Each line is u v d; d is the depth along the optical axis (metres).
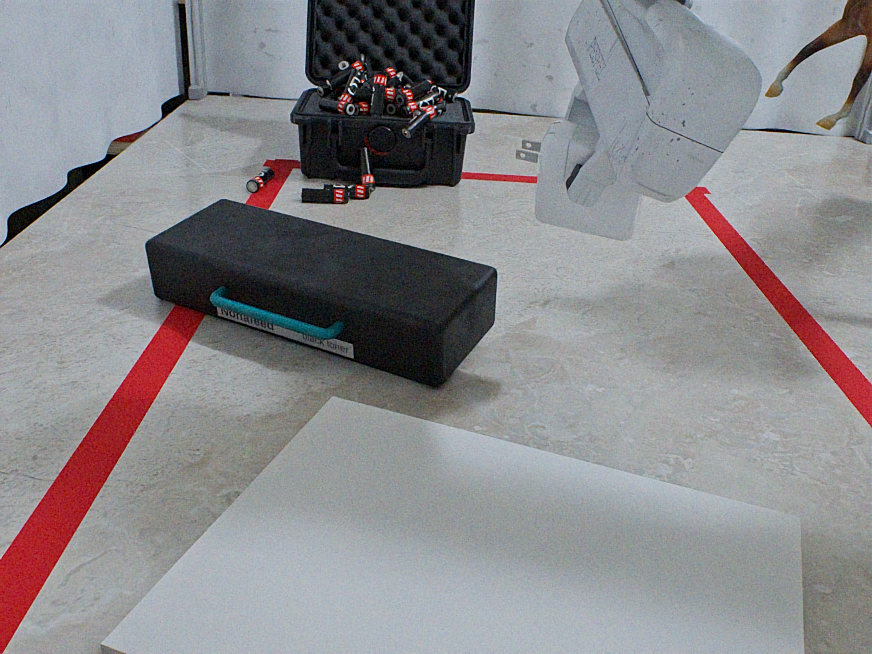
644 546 0.427
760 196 1.011
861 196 1.037
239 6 1.260
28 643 0.365
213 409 0.534
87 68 0.927
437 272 0.602
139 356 0.587
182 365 0.580
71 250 0.742
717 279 0.774
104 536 0.427
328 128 0.919
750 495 0.490
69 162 0.934
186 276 0.634
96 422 0.514
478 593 0.391
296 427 0.522
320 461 0.473
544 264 0.781
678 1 0.500
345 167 0.943
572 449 0.520
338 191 0.889
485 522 0.436
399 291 0.580
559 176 0.522
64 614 0.381
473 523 0.434
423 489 0.457
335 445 0.487
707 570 0.414
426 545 0.418
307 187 0.936
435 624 0.373
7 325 0.615
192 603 0.375
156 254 0.638
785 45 1.278
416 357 0.564
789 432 0.552
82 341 0.601
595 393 0.581
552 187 0.529
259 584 0.388
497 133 1.201
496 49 1.288
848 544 0.457
